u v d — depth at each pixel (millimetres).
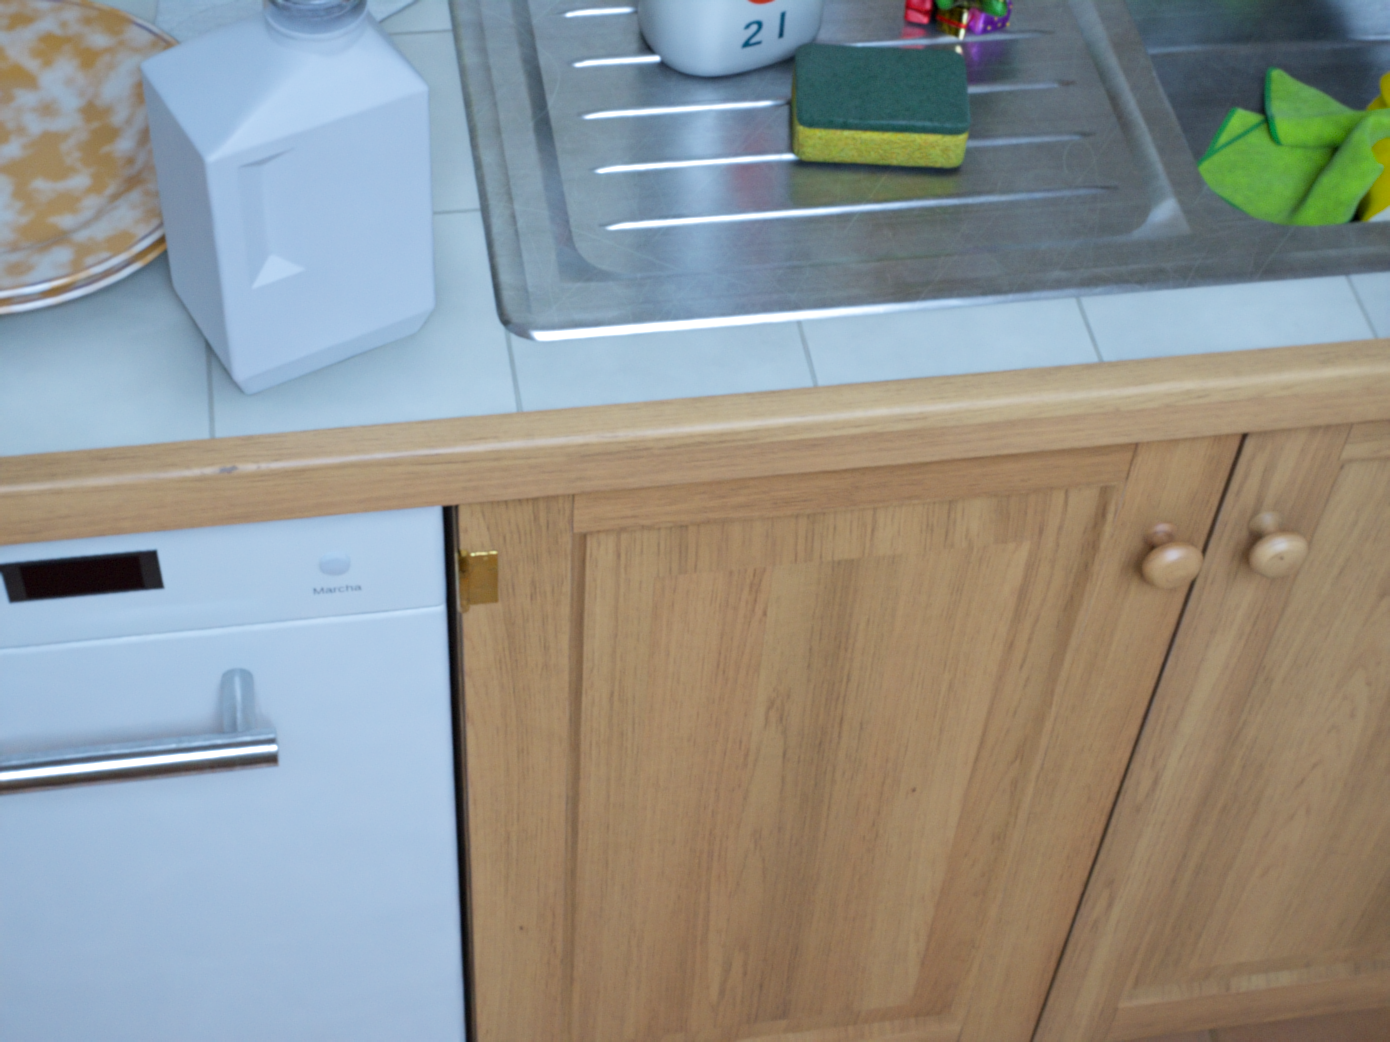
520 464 1165
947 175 1304
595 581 1302
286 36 1044
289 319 1132
